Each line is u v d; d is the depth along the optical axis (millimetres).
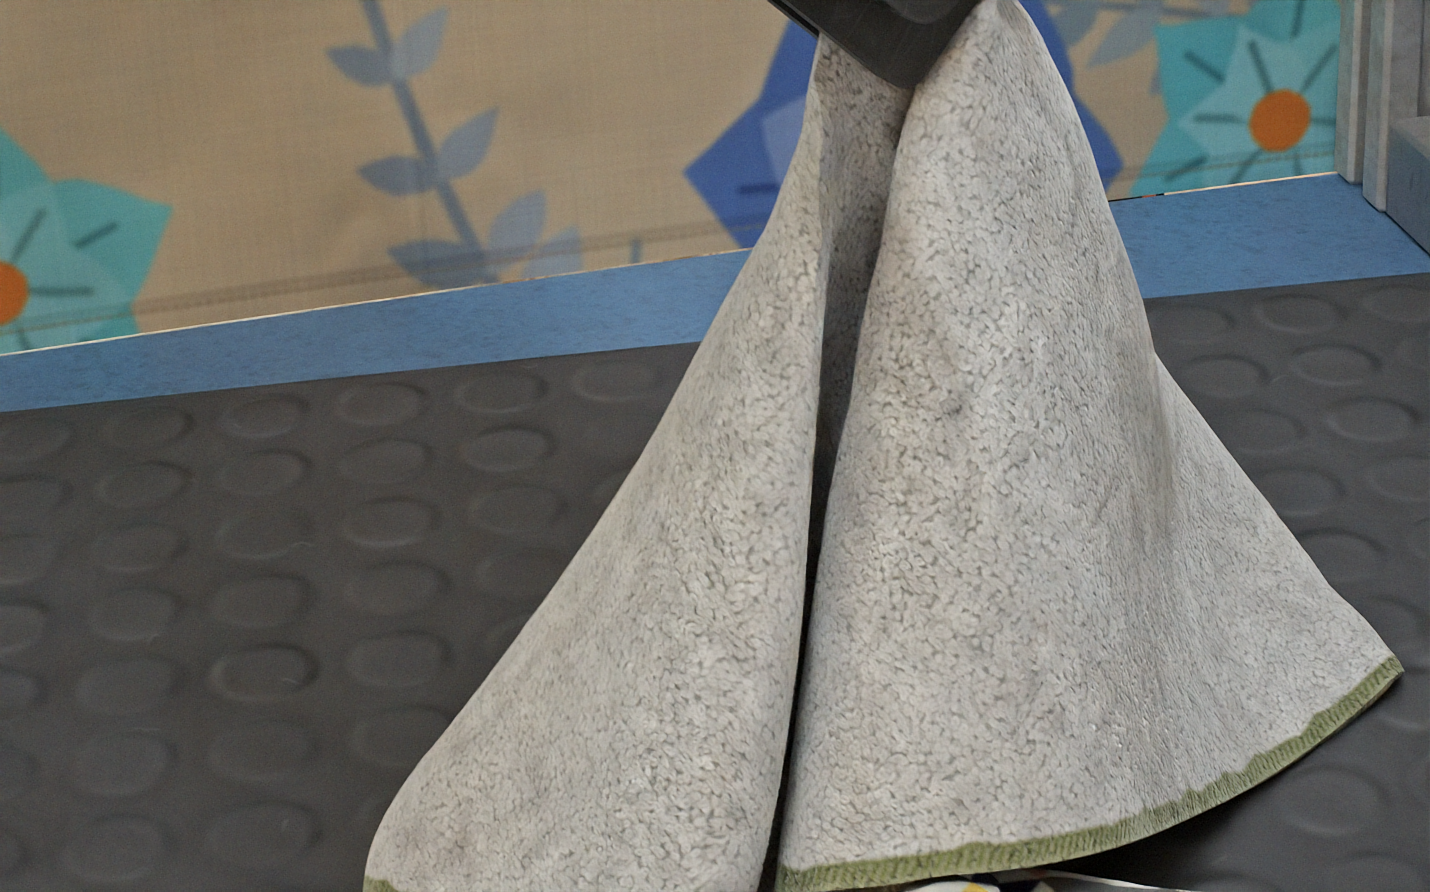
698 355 452
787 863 445
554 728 454
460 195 716
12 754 543
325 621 582
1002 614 436
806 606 484
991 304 435
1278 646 541
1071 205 453
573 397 664
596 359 680
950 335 434
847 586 441
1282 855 501
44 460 647
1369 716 538
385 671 565
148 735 548
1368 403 647
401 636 576
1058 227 447
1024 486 439
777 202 432
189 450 648
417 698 557
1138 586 477
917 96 434
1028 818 436
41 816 525
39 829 521
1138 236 740
